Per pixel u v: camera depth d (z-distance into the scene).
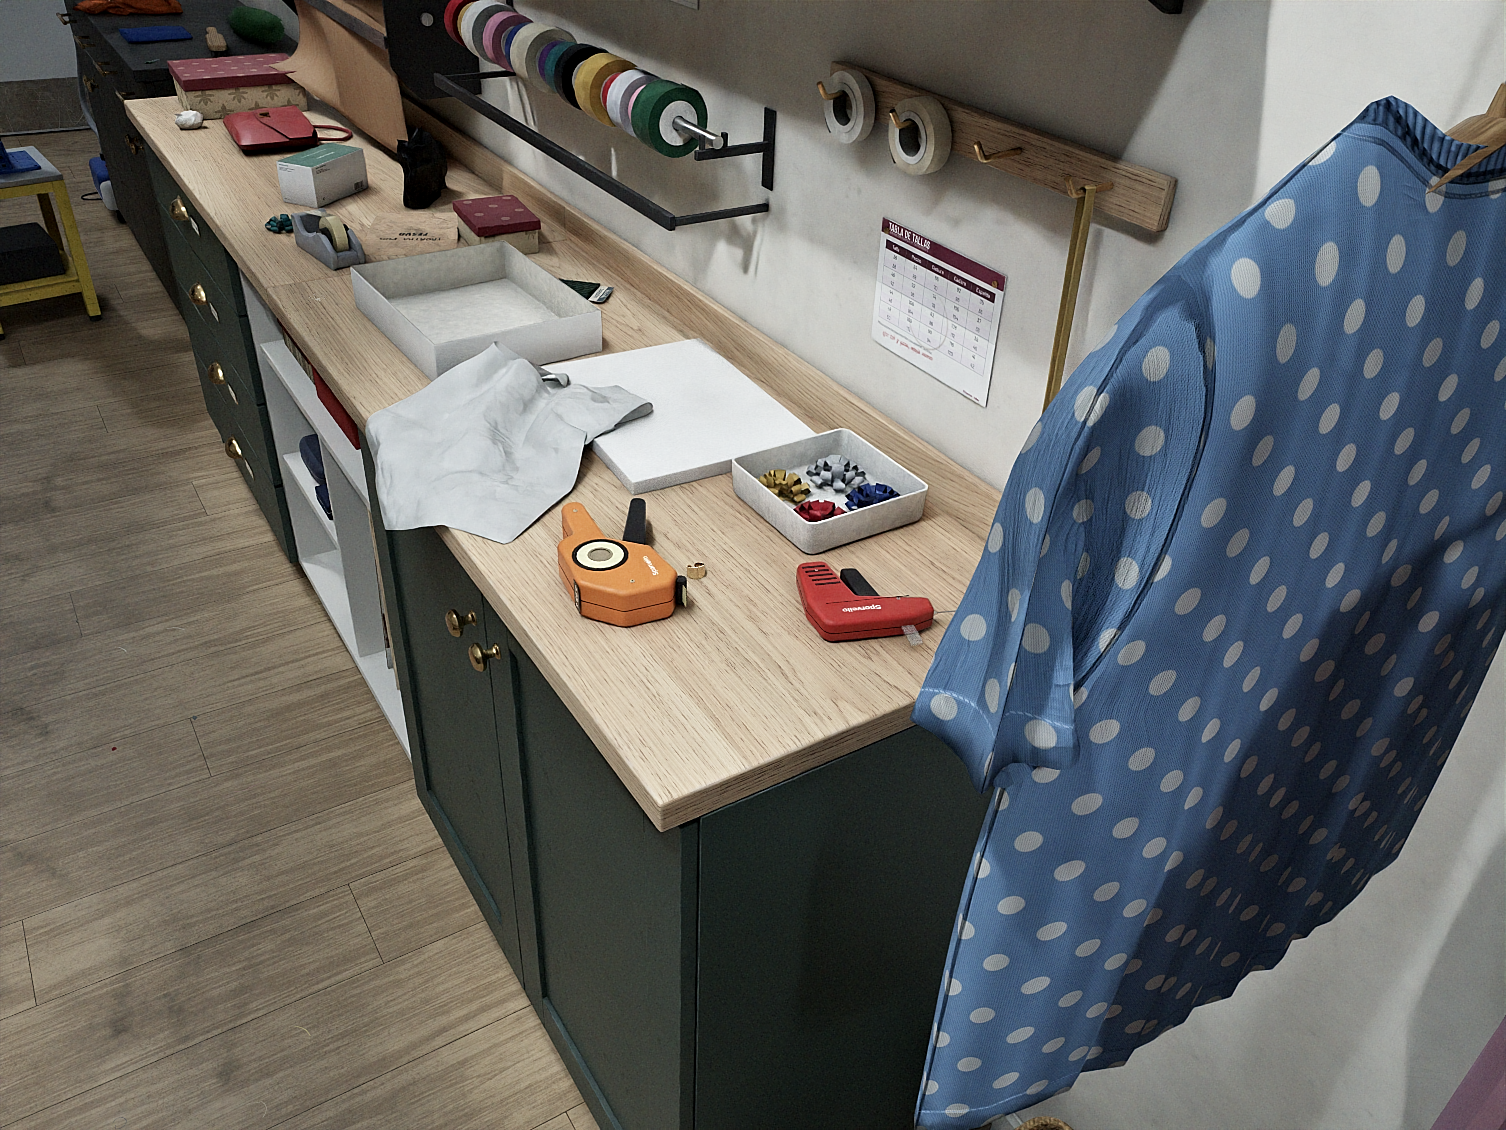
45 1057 1.779
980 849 0.623
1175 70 1.015
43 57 5.523
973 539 1.379
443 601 1.595
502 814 1.605
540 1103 1.751
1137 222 1.072
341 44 2.451
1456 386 0.589
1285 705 0.653
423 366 1.663
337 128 2.661
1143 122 1.057
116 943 1.949
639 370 1.668
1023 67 1.156
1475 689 0.849
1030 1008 0.694
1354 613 0.644
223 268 2.353
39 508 3.003
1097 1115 1.523
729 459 1.472
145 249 4.149
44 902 2.010
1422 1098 1.088
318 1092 1.751
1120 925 0.676
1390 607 0.672
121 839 2.130
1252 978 1.227
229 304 2.419
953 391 1.376
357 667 2.546
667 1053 1.263
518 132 1.854
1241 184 0.992
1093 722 0.572
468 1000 1.888
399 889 2.063
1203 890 0.717
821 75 1.424
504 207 2.096
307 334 1.768
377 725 2.400
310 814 2.197
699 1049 1.241
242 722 2.391
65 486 3.093
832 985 1.325
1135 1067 1.431
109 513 2.997
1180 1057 1.356
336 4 2.425
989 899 0.634
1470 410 0.609
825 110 1.375
